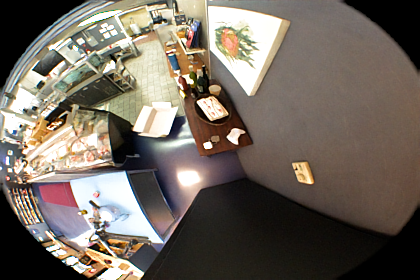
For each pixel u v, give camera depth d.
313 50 0.174
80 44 1.532
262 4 0.122
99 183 0.983
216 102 0.964
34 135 0.523
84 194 0.921
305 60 0.224
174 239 0.387
